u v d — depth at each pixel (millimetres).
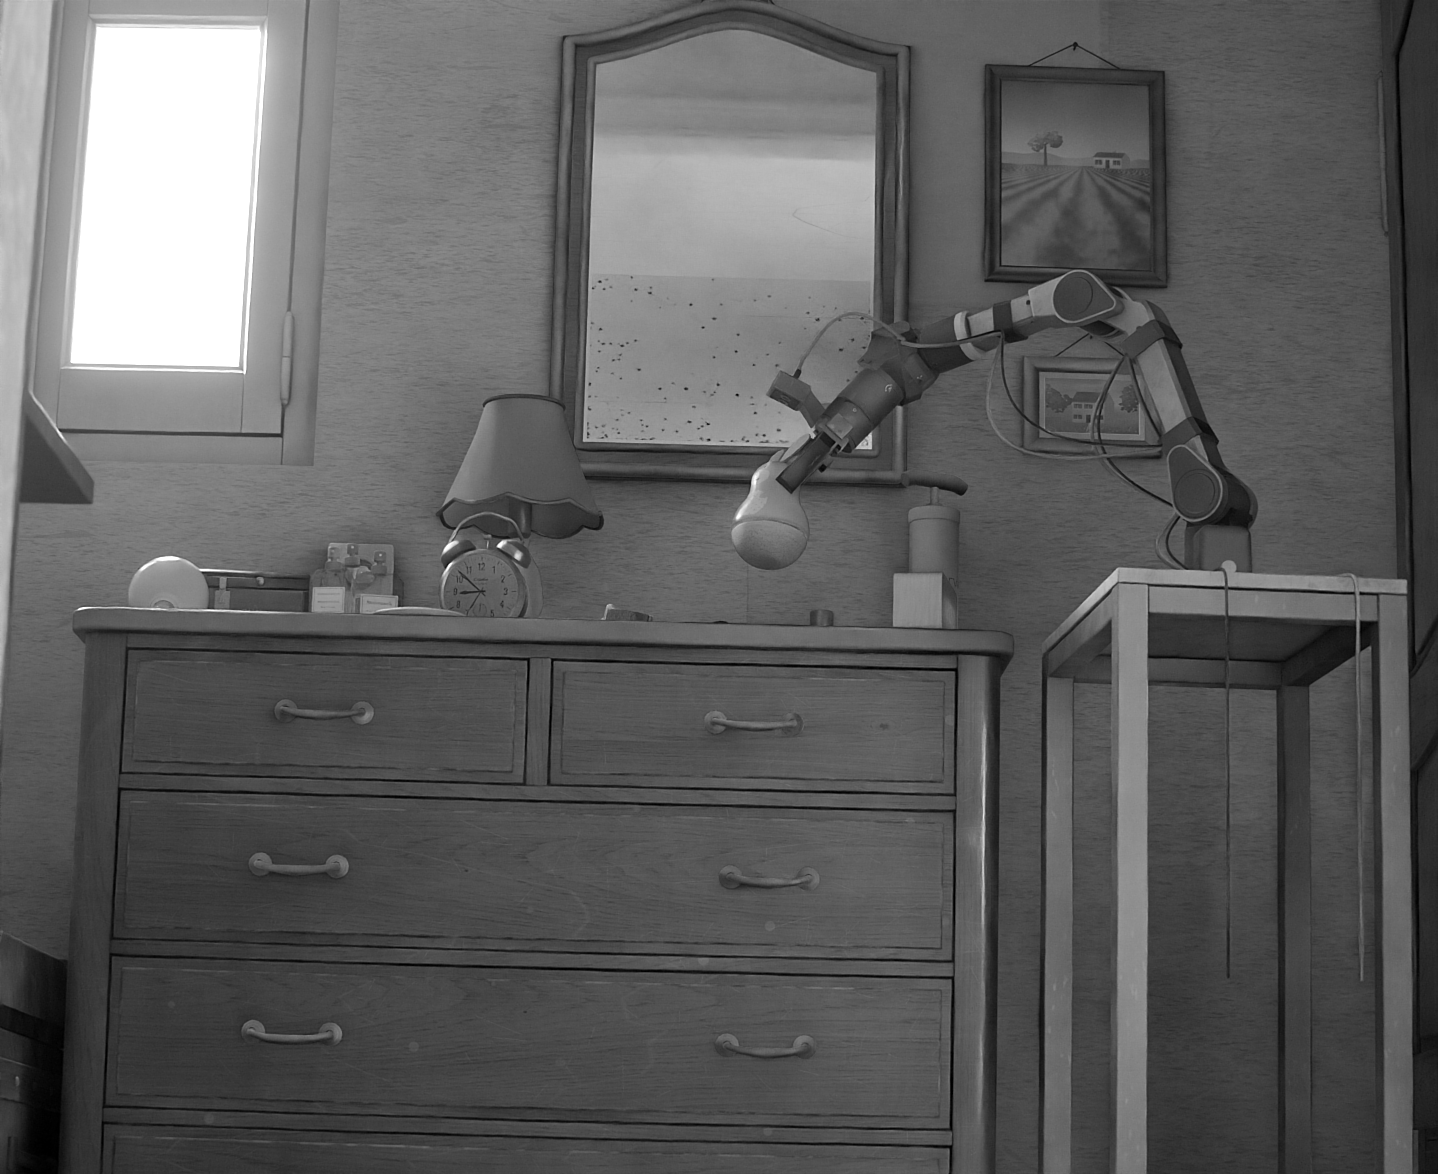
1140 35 4308
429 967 3553
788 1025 3547
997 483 4180
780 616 4138
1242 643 3596
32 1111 3655
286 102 4284
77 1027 3526
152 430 4191
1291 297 4240
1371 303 4242
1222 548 3470
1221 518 3506
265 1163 3502
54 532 4135
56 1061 3801
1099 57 4293
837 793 3602
